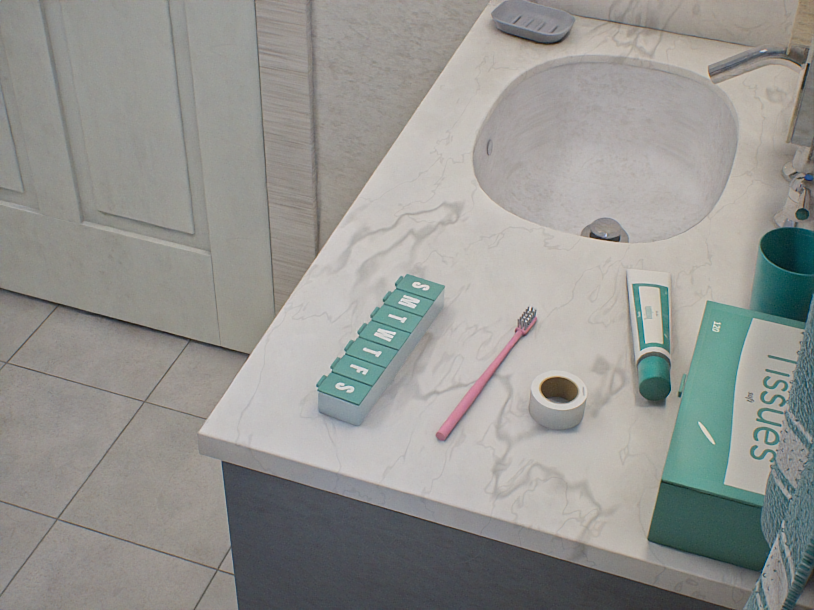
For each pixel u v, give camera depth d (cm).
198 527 206.7
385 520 104.7
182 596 195.8
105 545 203.4
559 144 165.2
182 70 202.3
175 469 216.7
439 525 102.6
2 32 209.1
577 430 107.1
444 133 144.2
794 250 115.4
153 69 203.4
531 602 104.8
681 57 159.7
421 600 110.1
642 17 165.0
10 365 236.4
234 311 232.4
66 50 208.3
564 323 118.1
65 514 208.3
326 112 196.0
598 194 160.5
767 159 141.3
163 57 201.1
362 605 113.8
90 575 198.6
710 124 157.0
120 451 219.7
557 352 114.9
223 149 208.3
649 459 104.6
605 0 165.3
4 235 241.8
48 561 200.6
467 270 124.2
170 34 198.0
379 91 190.0
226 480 109.0
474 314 118.9
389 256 125.7
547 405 105.9
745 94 152.7
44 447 220.1
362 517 105.6
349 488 103.5
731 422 97.7
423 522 103.1
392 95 189.6
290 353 114.0
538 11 165.9
